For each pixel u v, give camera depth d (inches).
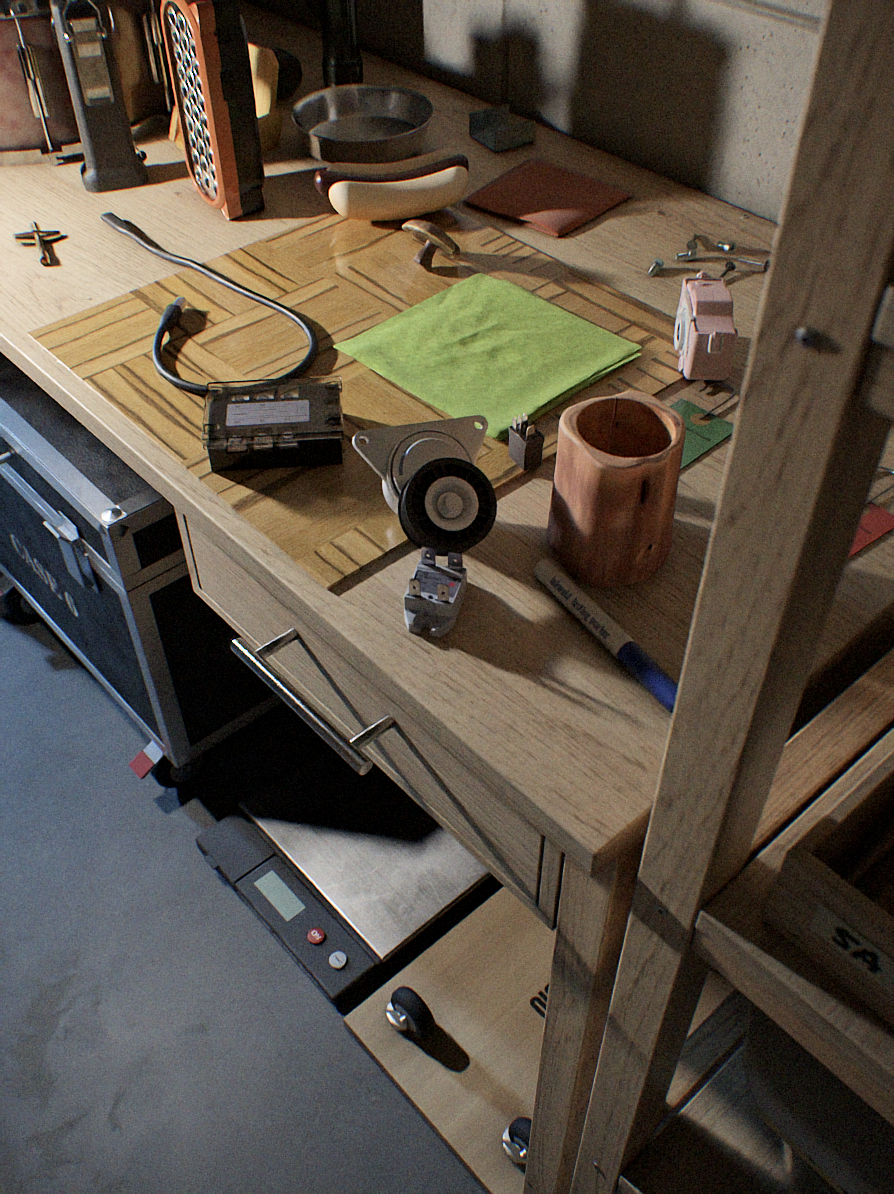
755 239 41.57
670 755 19.95
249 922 58.51
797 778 23.97
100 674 62.83
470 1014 53.70
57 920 58.71
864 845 22.46
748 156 42.11
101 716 68.38
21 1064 53.38
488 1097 50.94
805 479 14.51
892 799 22.63
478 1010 53.84
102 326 37.54
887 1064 19.61
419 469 27.65
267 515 30.60
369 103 48.58
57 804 63.86
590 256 40.79
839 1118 25.34
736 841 20.97
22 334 37.46
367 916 56.85
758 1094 26.24
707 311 33.90
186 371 35.59
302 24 58.59
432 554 27.82
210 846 60.19
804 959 21.01
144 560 49.86
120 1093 52.37
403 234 41.89
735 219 42.70
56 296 39.19
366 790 62.31
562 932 28.36
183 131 42.99
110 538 47.79
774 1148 32.82
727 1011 35.80
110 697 69.44
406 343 36.28
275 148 47.67
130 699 60.15
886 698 25.50
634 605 28.18
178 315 37.44
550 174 44.91
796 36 38.40
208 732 59.56
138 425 33.58
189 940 57.82
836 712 25.23
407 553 29.63
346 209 41.26
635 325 37.24
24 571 65.09
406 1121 51.34
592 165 46.17
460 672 26.66
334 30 49.91
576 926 27.55
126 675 58.13
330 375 35.35
